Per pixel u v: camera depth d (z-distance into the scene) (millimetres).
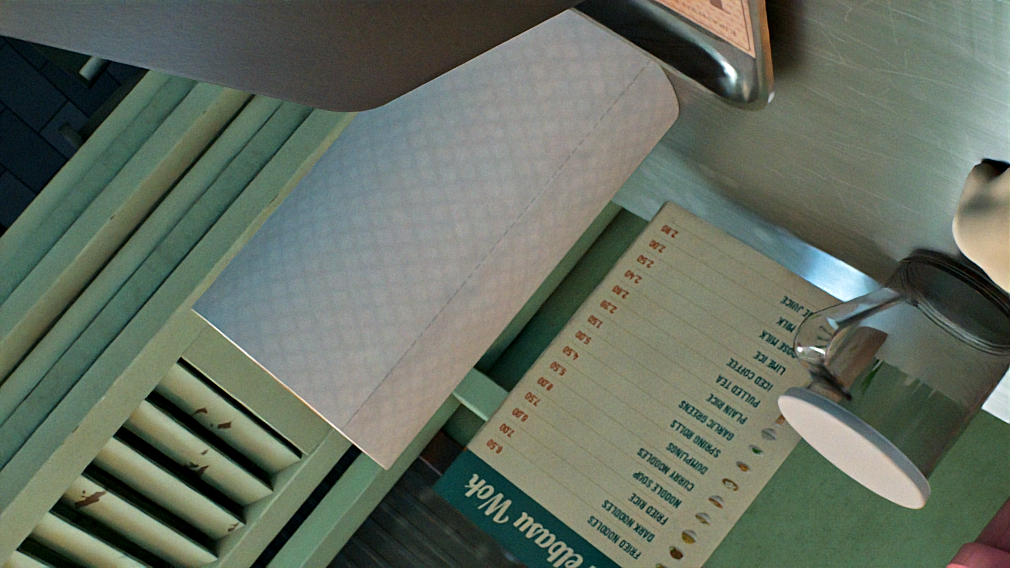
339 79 93
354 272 652
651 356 778
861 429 613
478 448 790
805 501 1408
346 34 86
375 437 669
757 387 750
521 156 667
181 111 1540
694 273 791
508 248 674
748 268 781
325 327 649
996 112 505
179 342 1422
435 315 664
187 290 1409
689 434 751
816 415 632
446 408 1685
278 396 1557
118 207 1508
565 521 754
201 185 1509
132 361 1395
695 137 739
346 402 653
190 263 1425
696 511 732
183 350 1431
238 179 1472
